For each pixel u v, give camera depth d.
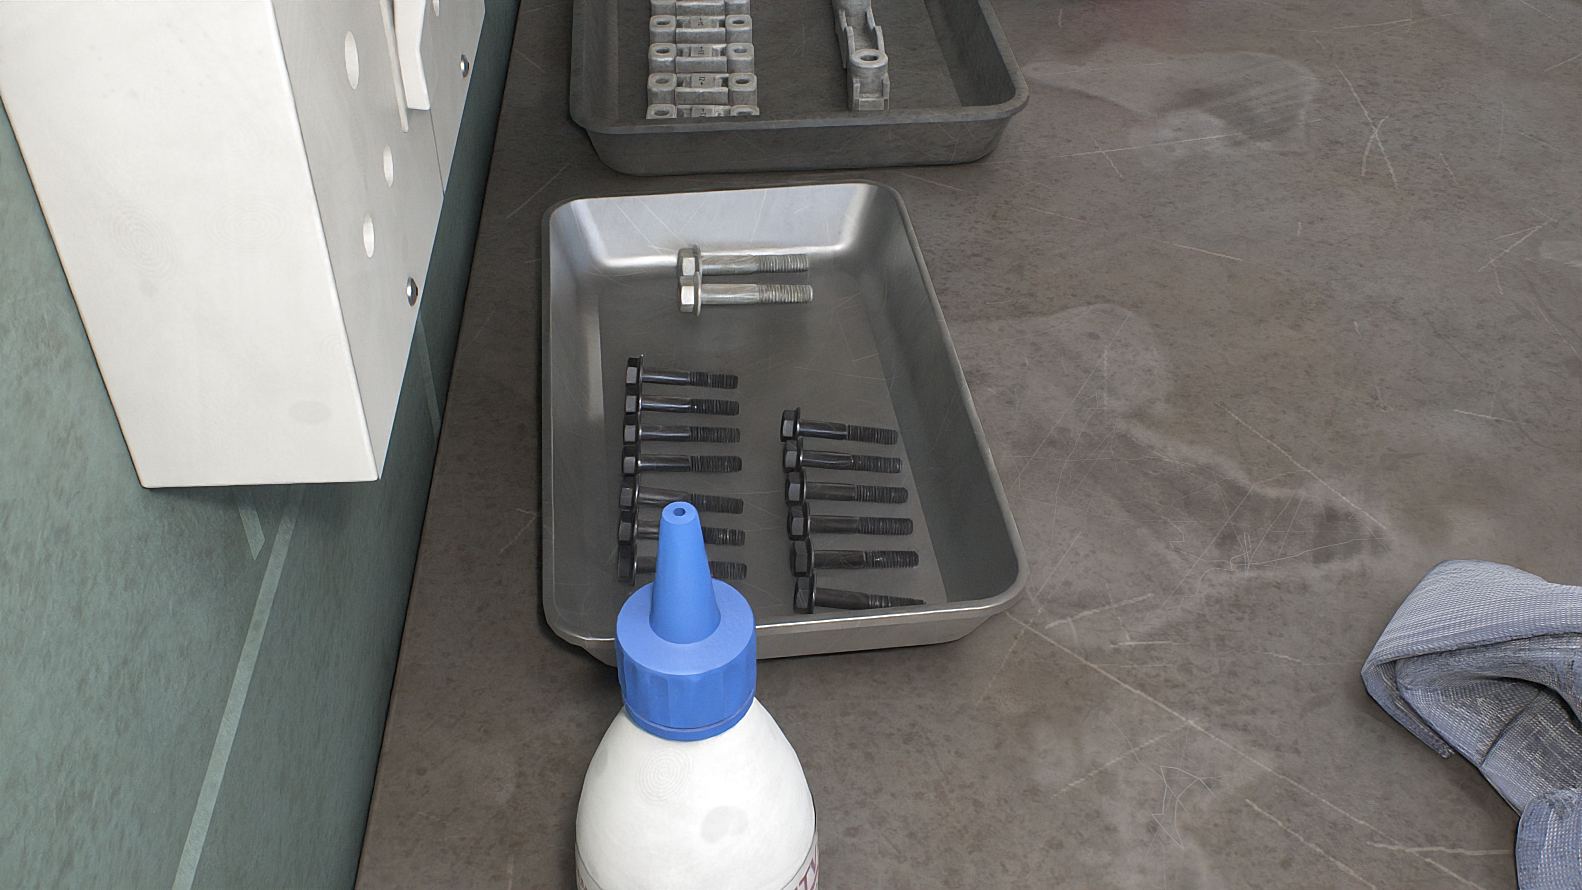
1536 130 0.740
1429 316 0.622
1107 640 0.487
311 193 0.248
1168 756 0.452
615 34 0.812
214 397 0.273
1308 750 0.454
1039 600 0.500
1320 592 0.503
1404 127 0.742
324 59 0.257
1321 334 0.613
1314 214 0.682
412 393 0.545
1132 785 0.444
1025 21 0.832
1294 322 0.619
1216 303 0.629
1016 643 0.486
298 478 0.287
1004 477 0.546
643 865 0.324
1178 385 0.587
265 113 0.238
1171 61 0.796
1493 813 0.437
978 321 0.619
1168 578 0.508
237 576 0.343
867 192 0.625
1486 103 0.761
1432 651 0.443
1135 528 0.526
